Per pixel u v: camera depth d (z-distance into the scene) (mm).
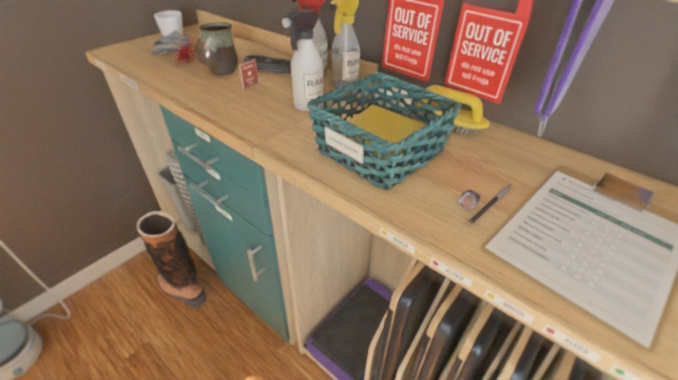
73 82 1180
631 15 581
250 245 1041
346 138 611
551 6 648
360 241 1261
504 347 785
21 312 1355
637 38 590
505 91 779
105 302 1455
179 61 1056
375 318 1291
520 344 672
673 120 611
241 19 1252
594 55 642
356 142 605
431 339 747
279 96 917
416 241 543
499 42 686
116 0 1173
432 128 608
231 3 1245
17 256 1272
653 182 661
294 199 838
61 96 1170
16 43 1025
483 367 1066
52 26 1073
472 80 758
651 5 559
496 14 666
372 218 583
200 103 884
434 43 769
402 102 761
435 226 568
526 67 728
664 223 572
